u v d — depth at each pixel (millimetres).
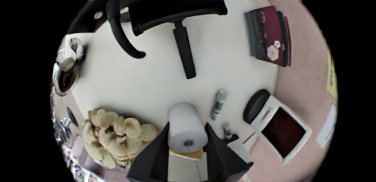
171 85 121
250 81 145
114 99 108
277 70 148
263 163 235
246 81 143
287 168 102
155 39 88
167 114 141
